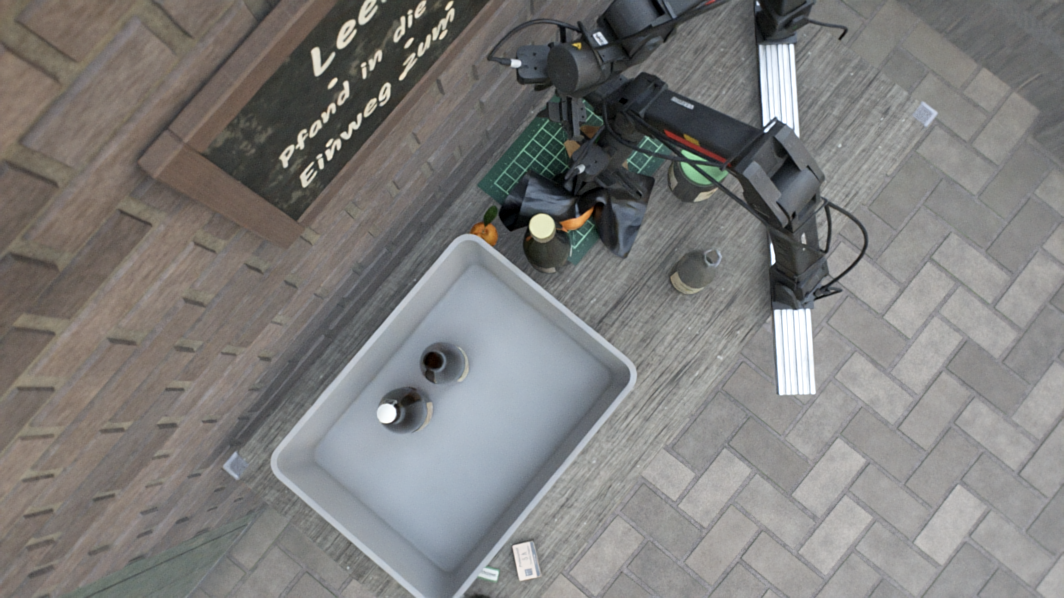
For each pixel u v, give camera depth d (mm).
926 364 2331
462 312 1505
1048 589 2268
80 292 762
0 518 951
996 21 2110
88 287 767
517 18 1229
